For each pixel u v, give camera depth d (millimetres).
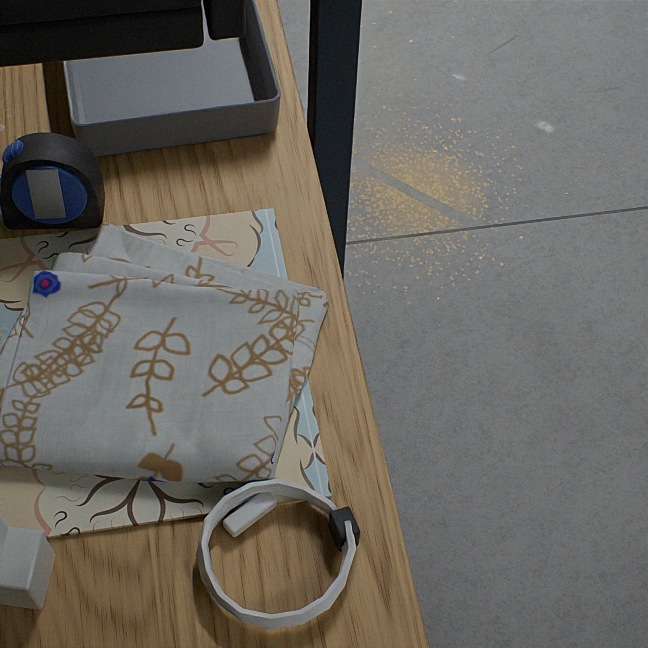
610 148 2257
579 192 2193
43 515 804
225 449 807
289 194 972
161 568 789
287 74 1048
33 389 836
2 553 740
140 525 806
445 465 1871
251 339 864
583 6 2477
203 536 779
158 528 805
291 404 845
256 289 884
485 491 1848
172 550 796
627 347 2005
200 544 777
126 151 986
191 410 830
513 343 2003
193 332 869
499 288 2066
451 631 1722
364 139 2252
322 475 826
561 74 2364
